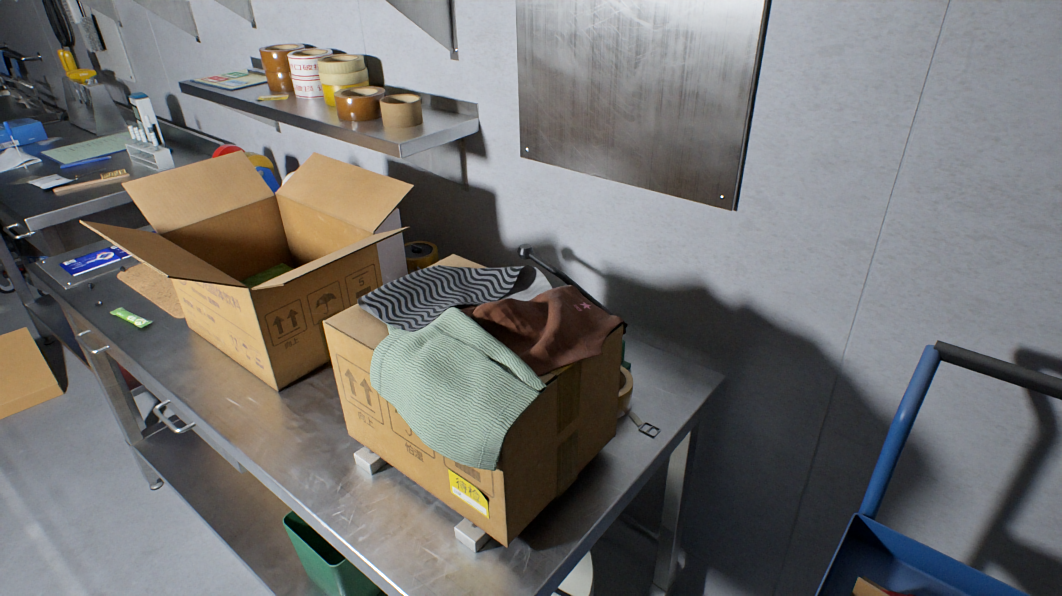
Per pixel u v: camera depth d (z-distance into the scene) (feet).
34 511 6.314
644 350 4.005
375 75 4.909
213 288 3.688
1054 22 2.321
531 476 2.647
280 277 3.367
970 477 3.227
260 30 5.671
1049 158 2.492
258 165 5.737
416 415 2.496
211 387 3.778
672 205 3.681
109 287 4.836
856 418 3.497
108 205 6.048
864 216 3.025
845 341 3.350
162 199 4.092
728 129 3.234
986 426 3.071
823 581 2.579
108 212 6.260
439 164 4.497
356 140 4.189
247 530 5.267
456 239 5.118
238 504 5.503
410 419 2.537
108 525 6.147
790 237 3.304
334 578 4.307
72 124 8.119
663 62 3.308
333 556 5.024
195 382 3.823
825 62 2.856
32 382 7.692
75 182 6.332
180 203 4.138
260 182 4.496
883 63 2.715
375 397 2.904
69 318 5.380
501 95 4.169
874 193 2.954
